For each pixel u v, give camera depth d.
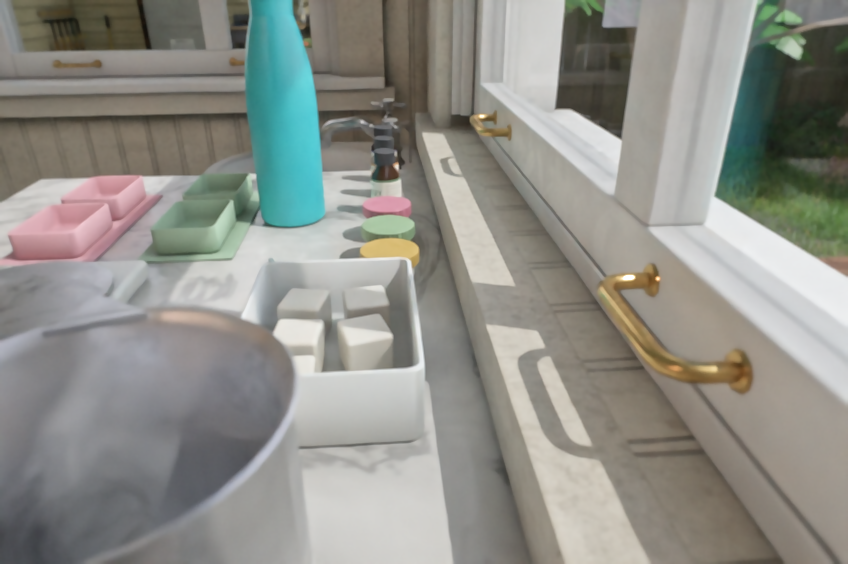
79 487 0.218
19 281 0.475
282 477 0.159
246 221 0.652
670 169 0.290
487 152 0.731
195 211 0.638
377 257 0.481
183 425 0.226
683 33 0.262
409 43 1.239
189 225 0.634
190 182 0.799
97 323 0.200
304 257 0.570
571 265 0.427
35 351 0.193
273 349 0.187
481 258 0.442
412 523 0.284
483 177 0.633
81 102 1.202
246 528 0.144
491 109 0.706
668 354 0.230
